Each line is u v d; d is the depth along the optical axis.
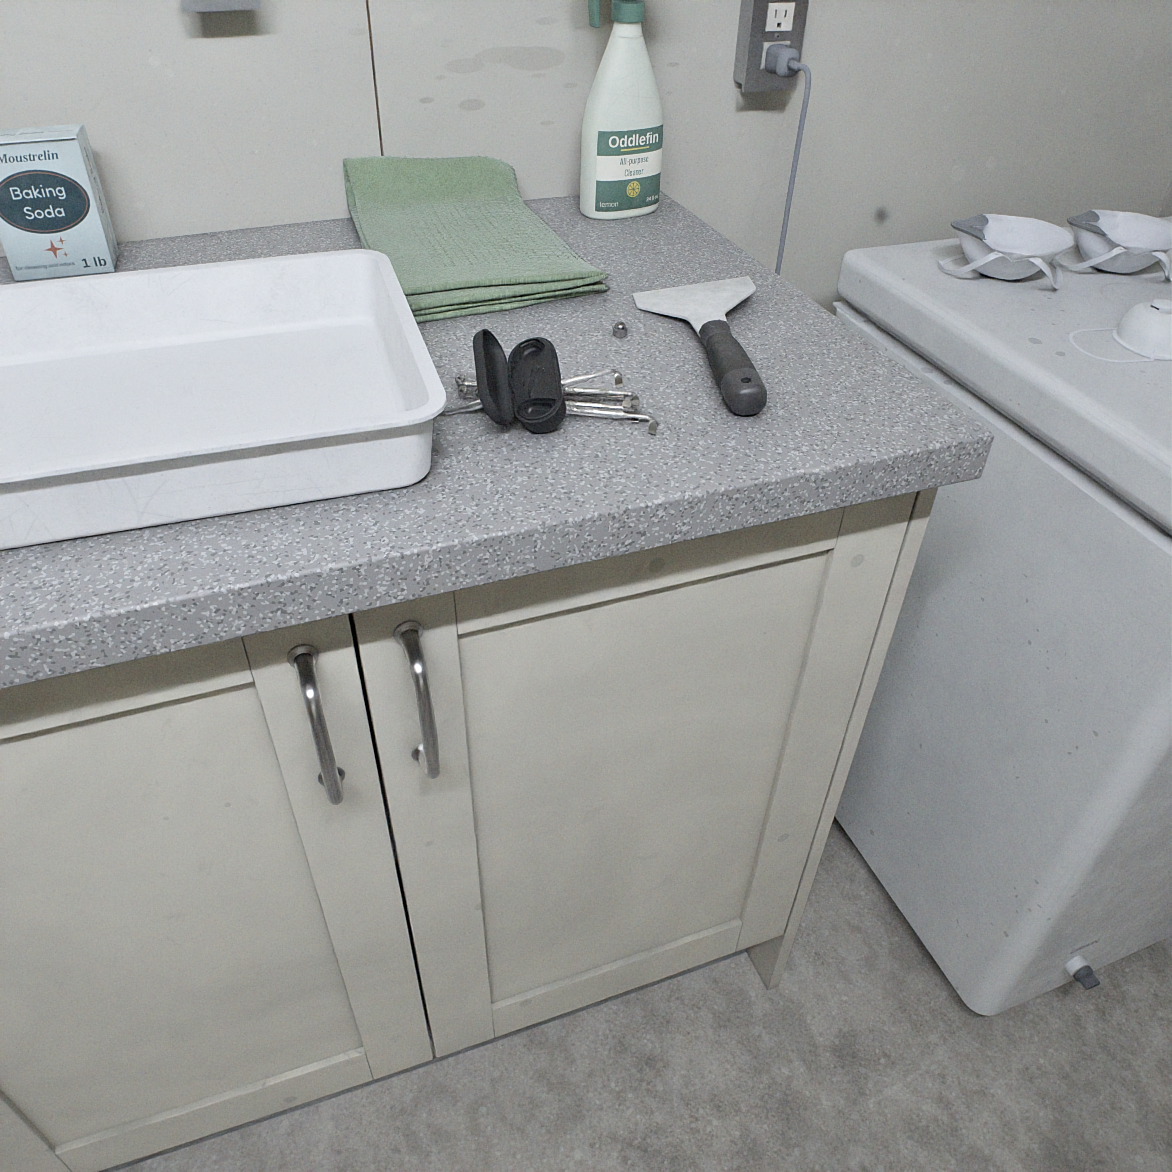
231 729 0.665
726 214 1.192
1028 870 1.075
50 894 0.700
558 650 0.736
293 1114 1.158
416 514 0.595
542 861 0.911
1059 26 1.192
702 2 1.020
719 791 0.948
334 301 0.794
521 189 1.079
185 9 0.828
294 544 0.568
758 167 1.167
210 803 0.702
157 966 0.799
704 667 0.815
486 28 0.961
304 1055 0.978
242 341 0.774
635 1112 1.173
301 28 0.901
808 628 0.835
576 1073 1.209
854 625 0.843
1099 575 0.890
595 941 1.049
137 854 0.708
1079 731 0.956
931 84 1.180
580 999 1.108
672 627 0.768
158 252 0.935
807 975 1.320
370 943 0.878
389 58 0.946
